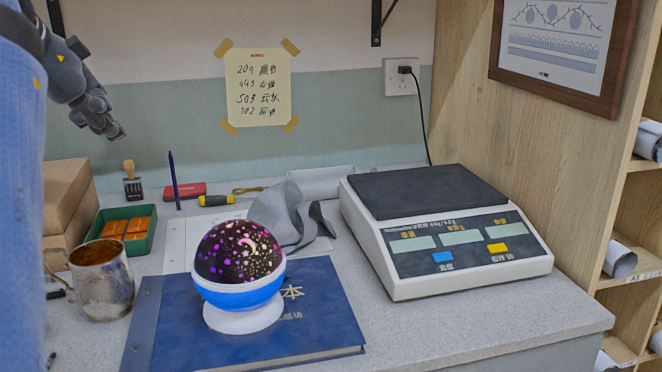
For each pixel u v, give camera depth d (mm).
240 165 1111
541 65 720
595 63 610
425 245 705
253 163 1117
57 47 561
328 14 1022
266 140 1102
